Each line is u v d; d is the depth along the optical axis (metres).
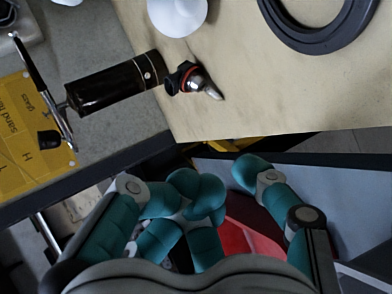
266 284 0.078
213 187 0.166
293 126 0.243
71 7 0.522
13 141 0.499
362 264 0.233
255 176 0.186
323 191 0.319
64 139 0.434
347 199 0.292
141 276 0.081
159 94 0.530
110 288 0.079
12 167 0.499
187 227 0.174
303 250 0.137
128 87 0.424
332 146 1.462
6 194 0.498
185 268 1.939
